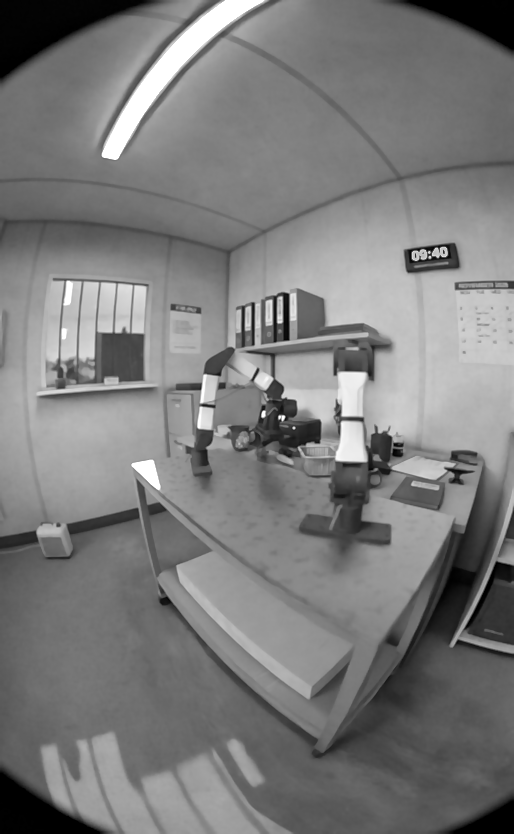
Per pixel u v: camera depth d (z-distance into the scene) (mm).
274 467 1008
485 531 1071
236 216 1669
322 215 1529
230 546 498
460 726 349
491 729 264
